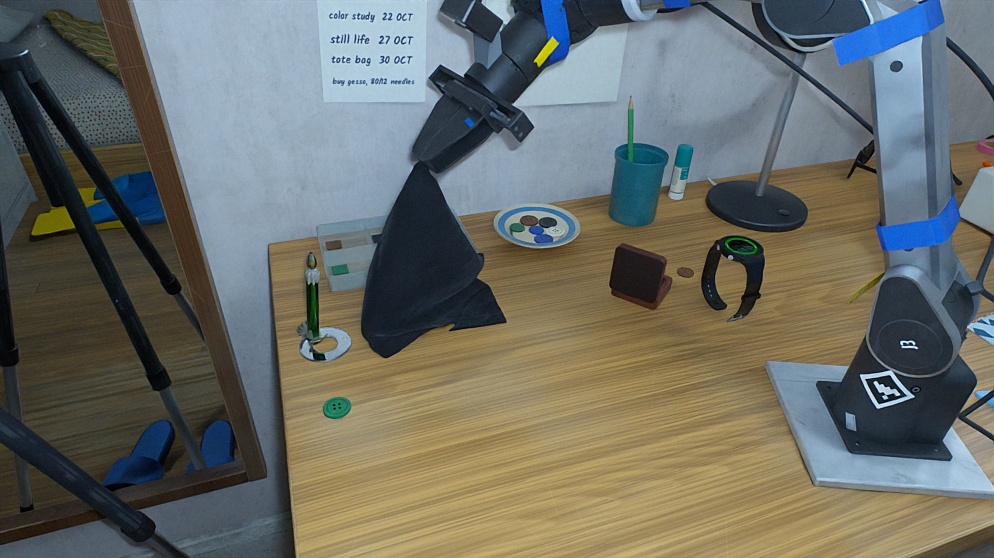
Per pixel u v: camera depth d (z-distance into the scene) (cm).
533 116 89.8
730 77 97.9
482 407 60.8
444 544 48.8
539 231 87.4
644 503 52.5
